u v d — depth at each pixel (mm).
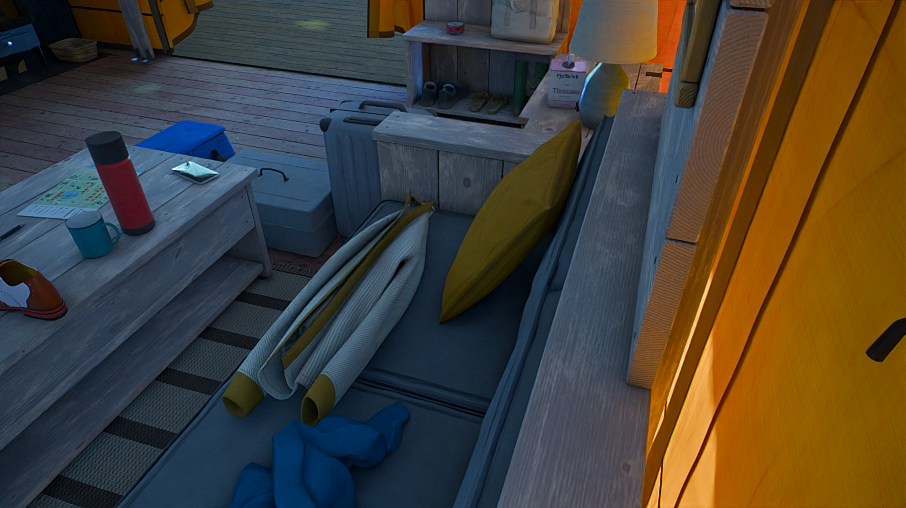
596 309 721
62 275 1379
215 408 1120
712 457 764
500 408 680
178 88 3624
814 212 559
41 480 1335
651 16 1524
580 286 758
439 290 1394
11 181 2651
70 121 3205
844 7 594
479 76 3320
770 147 783
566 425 580
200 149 2413
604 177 1000
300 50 4265
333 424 965
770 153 776
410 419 1090
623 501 514
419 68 3220
